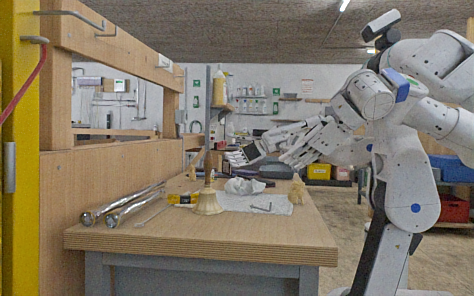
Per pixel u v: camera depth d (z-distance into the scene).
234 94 6.825
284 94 6.530
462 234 3.385
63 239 0.757
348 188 5.908
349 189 5.810
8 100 0.536
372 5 3.488
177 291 0.765
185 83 6.888
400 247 1.070
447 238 3.244
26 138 0.564
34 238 0.590
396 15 1.039
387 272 1.075
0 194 0.528
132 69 1.089
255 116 6.794
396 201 1.013
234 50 5.678
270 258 0.651
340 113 0.753
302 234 0.709
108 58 0.930
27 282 0.576
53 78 0.736
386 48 1.051
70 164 0.775
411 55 0.880
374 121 1.144
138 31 4.678
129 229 0.713
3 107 0.537
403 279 1.973
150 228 0.723
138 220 0.782
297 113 6.704
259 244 0.652
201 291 0.759
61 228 0.749
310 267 0.673
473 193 3.728
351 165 1.236
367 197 1.208
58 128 0.757
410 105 0.739
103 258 0.719
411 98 0.729
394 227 1.069
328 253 0.639
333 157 1.286
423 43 0.900
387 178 1.044
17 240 0.550
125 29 4.596
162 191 1.006
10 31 0.532
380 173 1.163
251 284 0.746
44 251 0.694
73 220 0.793
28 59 0.563
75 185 0.797
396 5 3.472
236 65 6.801
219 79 2.198
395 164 1.011
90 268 0.723
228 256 0.659
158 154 1.372
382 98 0.711
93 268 0.722
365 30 1.113
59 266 0.745
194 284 0.760
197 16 3.976
